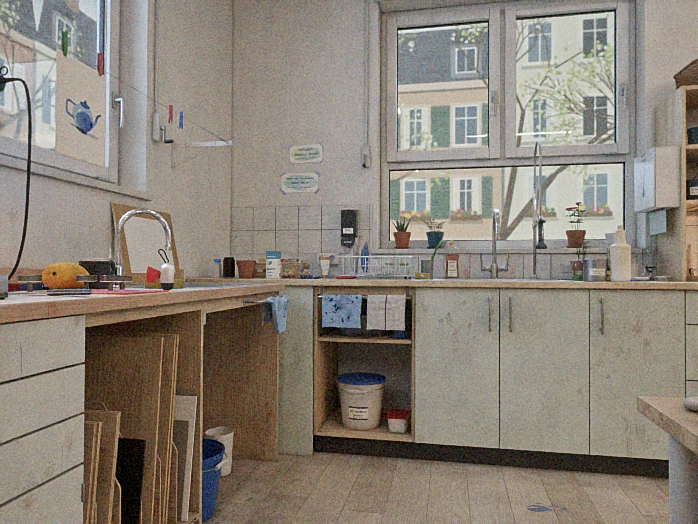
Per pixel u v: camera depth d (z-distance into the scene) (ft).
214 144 8.415
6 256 5.342
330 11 10.489
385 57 10.719
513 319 7.963
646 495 7.104
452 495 7.076
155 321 5.857
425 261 9.375
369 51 10.320
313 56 10.545
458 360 8.116
